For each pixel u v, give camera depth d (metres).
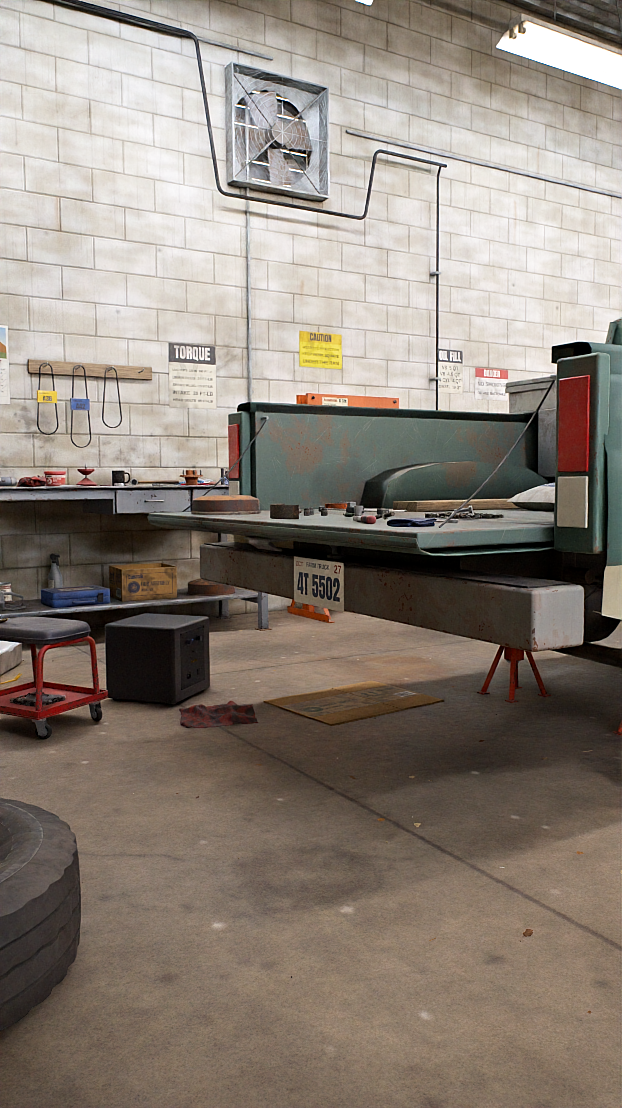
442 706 3.538
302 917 1.827
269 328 6.048
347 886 1.966
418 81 6.557
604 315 7.746
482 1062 1.367
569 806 2.440
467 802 2.476
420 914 1.836
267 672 4.200
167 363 5.683
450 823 2.325
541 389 4.139
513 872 2.030
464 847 2.171
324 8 6.107
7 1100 1.290
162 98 5.552
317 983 1.586
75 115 5.282
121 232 5.472
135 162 5.489
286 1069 1.354
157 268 5.607
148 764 2.834
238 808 2.444
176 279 5.681
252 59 5.852
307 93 5.970
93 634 5.305
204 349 5.808
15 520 5.254
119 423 5.468
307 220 6.147
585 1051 1.391
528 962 1.650
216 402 5.877
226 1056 1.386
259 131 5.951
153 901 1.902
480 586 2.115
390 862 2.089
